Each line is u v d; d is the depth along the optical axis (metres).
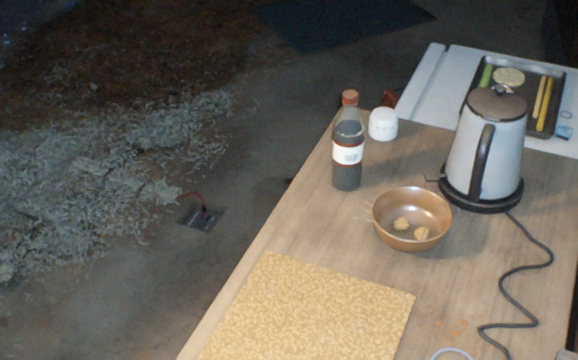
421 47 3.737
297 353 1.135
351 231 1.362
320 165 1.523
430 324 1.182
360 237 1.348
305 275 1.269
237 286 1.253
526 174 1.493
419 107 1.831
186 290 2.415
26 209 2.719
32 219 2.735
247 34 3.862
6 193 2.755
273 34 3.863
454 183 1.408
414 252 1.281
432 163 1.526
